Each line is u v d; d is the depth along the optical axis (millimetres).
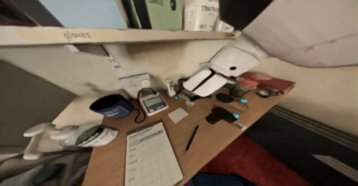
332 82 412
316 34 52
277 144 643
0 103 150
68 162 462
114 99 356
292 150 574
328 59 63
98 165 210
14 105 164
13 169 456
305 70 462
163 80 474
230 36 195
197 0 145
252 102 395
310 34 53
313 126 467
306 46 60
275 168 654
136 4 124
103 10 110
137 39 114
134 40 113
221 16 69
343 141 393
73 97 293
